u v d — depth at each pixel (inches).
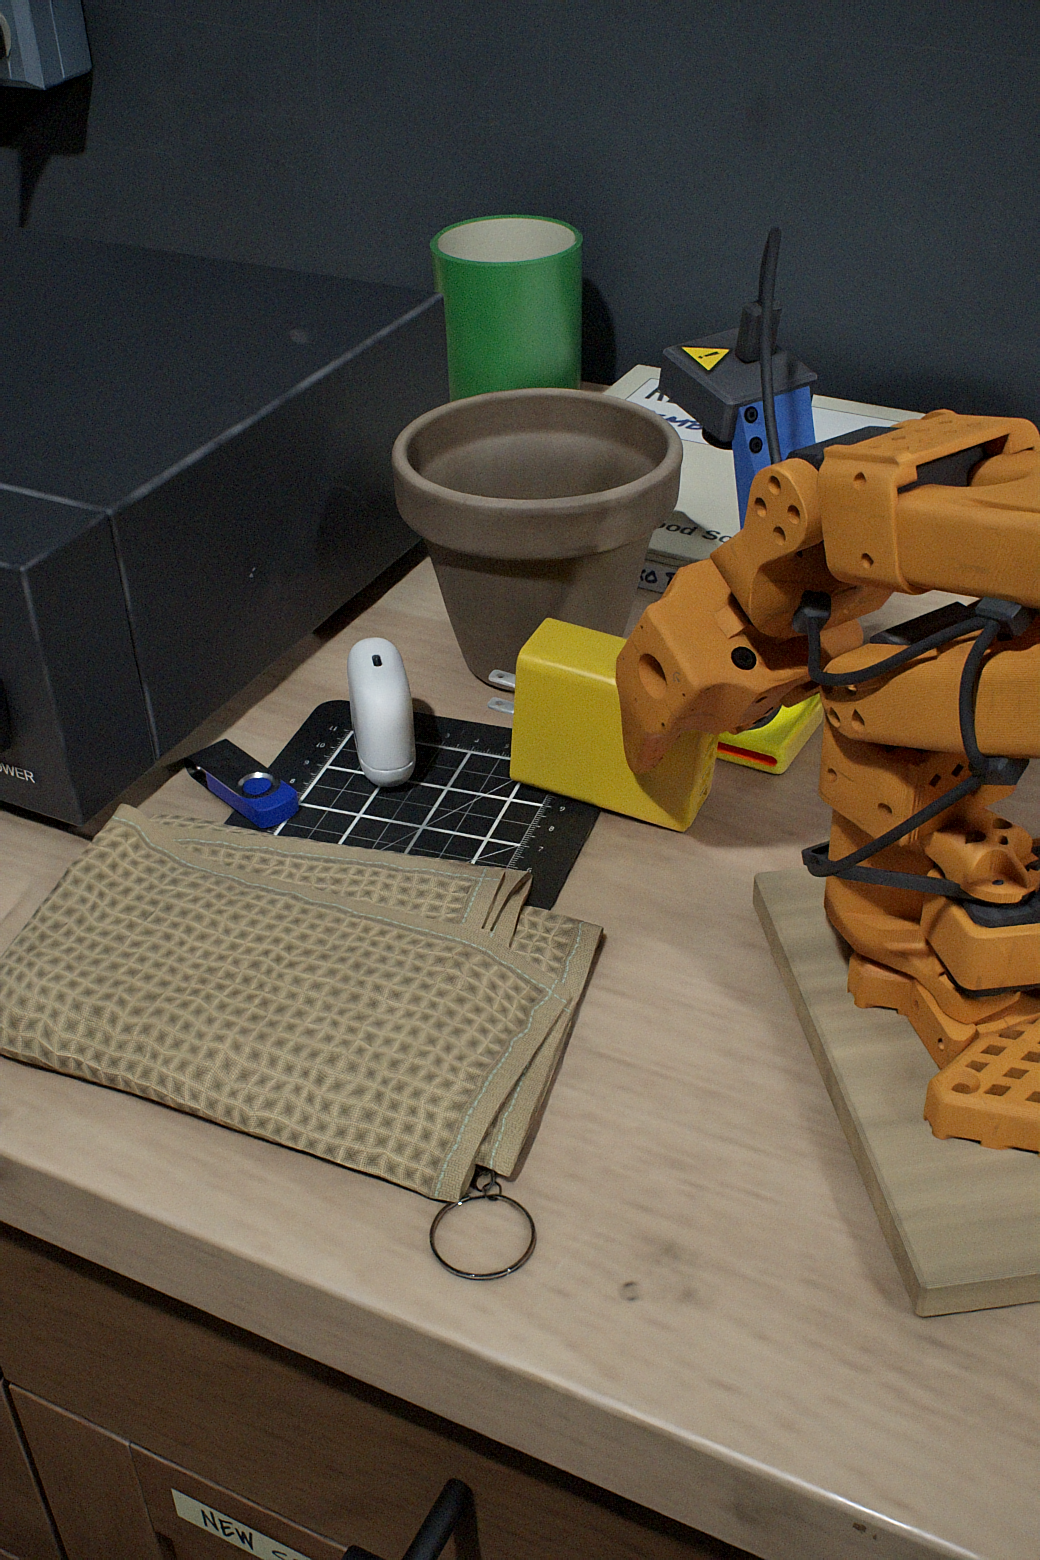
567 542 24.91
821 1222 18.72
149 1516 26.64
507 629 26.47
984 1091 18.56
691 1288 18.07
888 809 18.32
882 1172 18.50
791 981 21.37
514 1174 19.45
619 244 36.84
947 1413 16.75
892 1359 17.27
